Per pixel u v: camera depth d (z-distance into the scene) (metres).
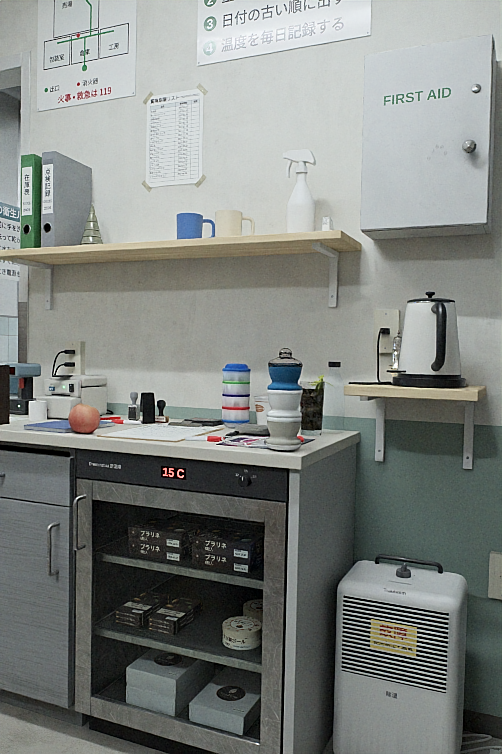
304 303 1.938
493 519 1.740
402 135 1.660
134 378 2.186
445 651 1.497
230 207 2.026
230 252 1.937
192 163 2.074
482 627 1.759
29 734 1.725
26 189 2.076
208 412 2.077
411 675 1.528
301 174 1.805
